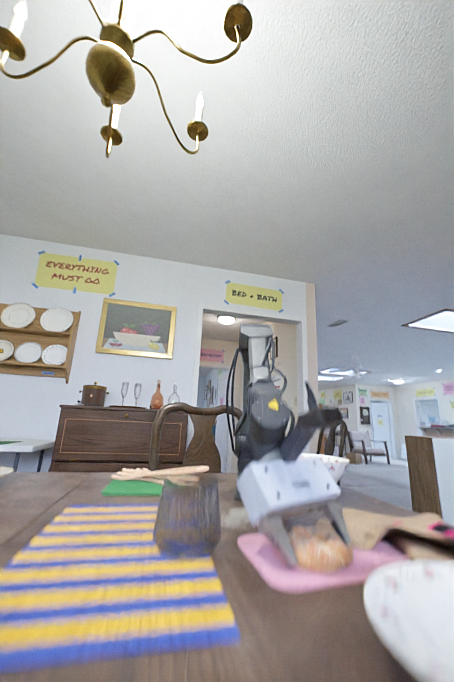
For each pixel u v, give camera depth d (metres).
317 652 0.227
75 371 2.638
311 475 0.437
